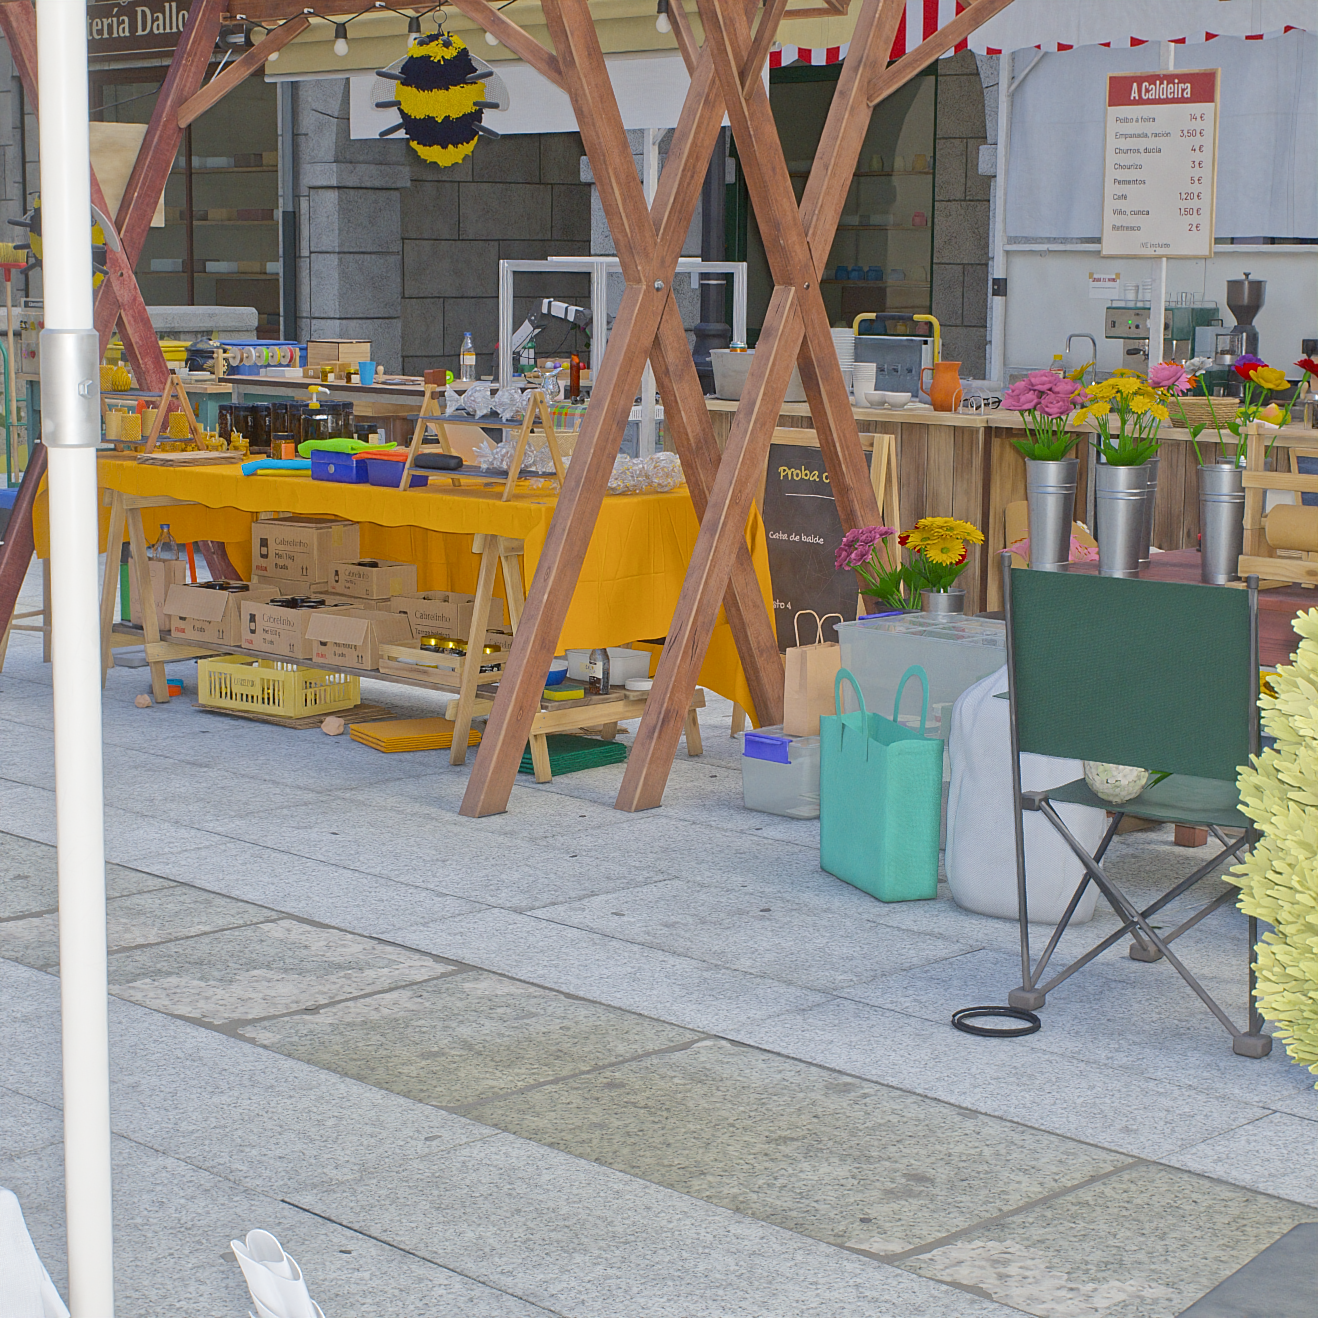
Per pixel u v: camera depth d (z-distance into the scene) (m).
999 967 5.443
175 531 9.068
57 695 1.845
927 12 9.012
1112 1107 4.554
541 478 7.366
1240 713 4.748
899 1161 4.274
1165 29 7.240
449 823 6.777
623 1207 4.053
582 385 13.145
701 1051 4.852
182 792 7.123
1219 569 5.844
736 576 7.423
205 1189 4.116
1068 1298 3.722
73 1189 1.896
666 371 7.160
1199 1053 4.867
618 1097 4.582
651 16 7.767
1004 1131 4.423
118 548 8.624
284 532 8.565
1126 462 5.865
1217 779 5.313
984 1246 3.917
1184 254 8.490
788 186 7.075
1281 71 10.655
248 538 9.220
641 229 7.016
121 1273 3.775
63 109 1.783
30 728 8.057
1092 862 5.013
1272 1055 4.860
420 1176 4.180
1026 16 7.547
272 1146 4.314
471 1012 5.088
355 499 7.592
